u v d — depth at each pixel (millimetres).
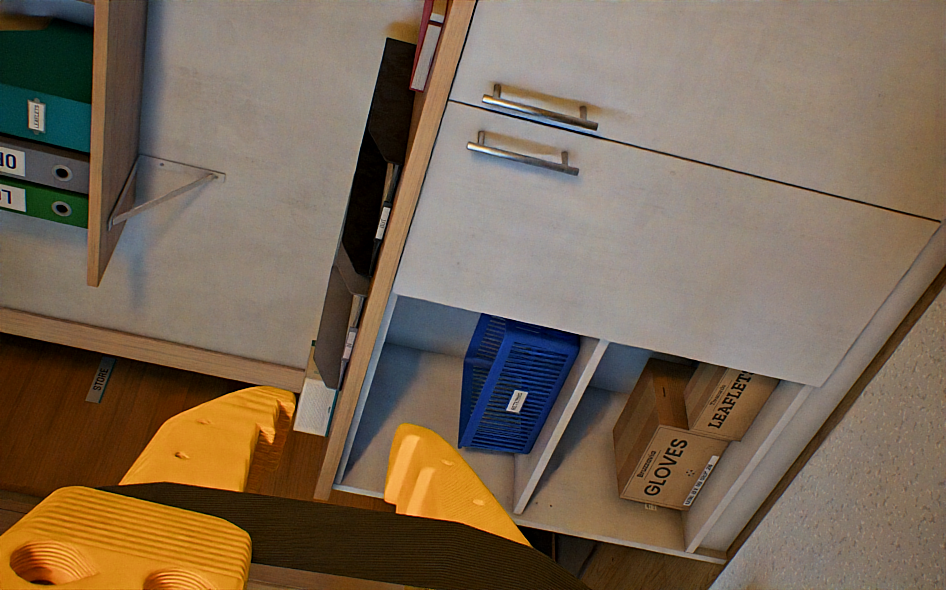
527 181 1676
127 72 1981
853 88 1540
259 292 2519
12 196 2029
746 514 2293
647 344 1905
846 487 514
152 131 2226
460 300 1854
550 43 1513
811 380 1948
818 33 1484
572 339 2078
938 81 1526
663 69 1533
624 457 2393
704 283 1802
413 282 1831
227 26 2054
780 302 1823
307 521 102
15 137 1965
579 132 1616
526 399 2160
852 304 1819
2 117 1898
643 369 2399
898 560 460
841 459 524
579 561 3430
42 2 2040
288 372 2682
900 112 1563
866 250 1739
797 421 2085
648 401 2319
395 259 1781
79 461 3474
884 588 465
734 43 1500
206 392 3791
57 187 2009
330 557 97
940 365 461
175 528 95
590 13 1480
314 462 3701
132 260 2470
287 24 2045
